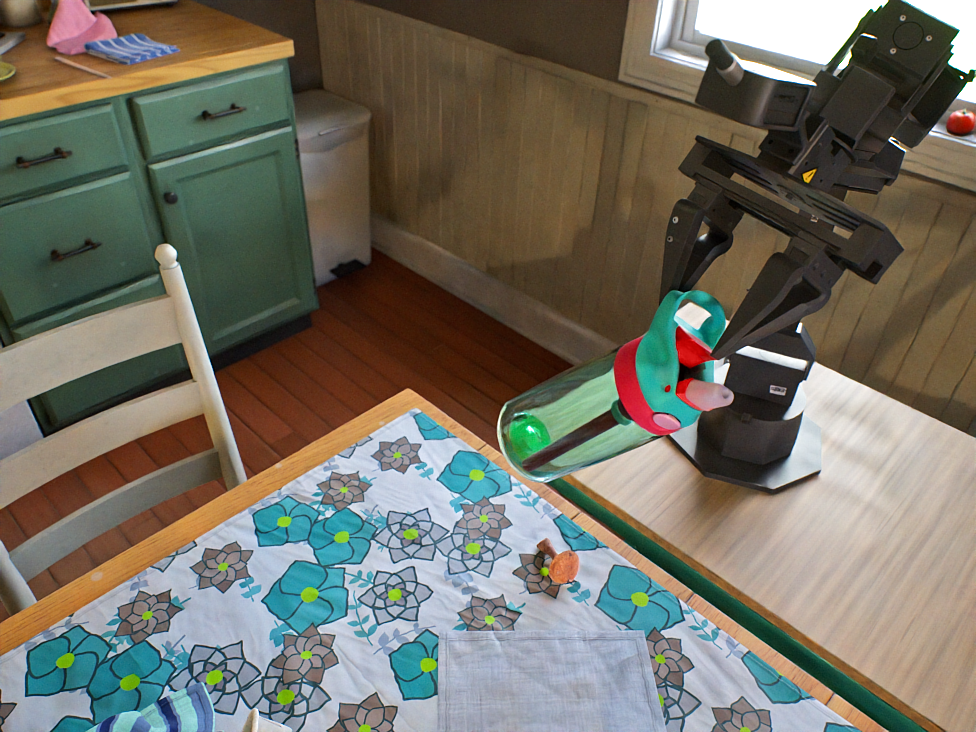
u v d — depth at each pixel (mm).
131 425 1055
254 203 2026
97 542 1775
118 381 1968
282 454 2021
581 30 1855
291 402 2186
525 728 699
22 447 1844
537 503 917
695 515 933
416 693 723
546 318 2386
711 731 705
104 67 1656
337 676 734
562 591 820
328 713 705
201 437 2060
